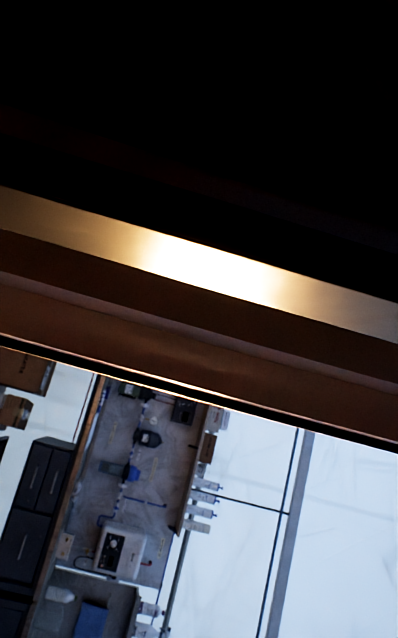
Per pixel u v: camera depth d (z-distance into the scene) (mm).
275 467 3588
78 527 2902
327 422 462
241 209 203
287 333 435
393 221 522
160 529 2964
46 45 505
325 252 204
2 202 209
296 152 526
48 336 440
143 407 3050
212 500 2961
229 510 3472
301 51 480
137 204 196
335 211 525
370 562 3528
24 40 502
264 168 517
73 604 2867
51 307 444
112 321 451
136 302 421
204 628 3274
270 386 462
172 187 201
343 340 442
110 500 2962
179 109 516
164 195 199
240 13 555
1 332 435
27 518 2412
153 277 428
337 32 568
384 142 542
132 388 3032
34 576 2459
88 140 498
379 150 539
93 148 497
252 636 3307
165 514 2988
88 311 449
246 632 3306
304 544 3492
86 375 3543
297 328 438
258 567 3411
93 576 2930
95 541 2897
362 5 381
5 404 2605
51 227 224
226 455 3556
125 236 211
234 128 522
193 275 239
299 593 3411
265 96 537
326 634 3377
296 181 519
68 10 518
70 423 3452
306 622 3376
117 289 421
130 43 522
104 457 3014
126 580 2873
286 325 437
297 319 440
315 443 3672
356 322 244
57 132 494
